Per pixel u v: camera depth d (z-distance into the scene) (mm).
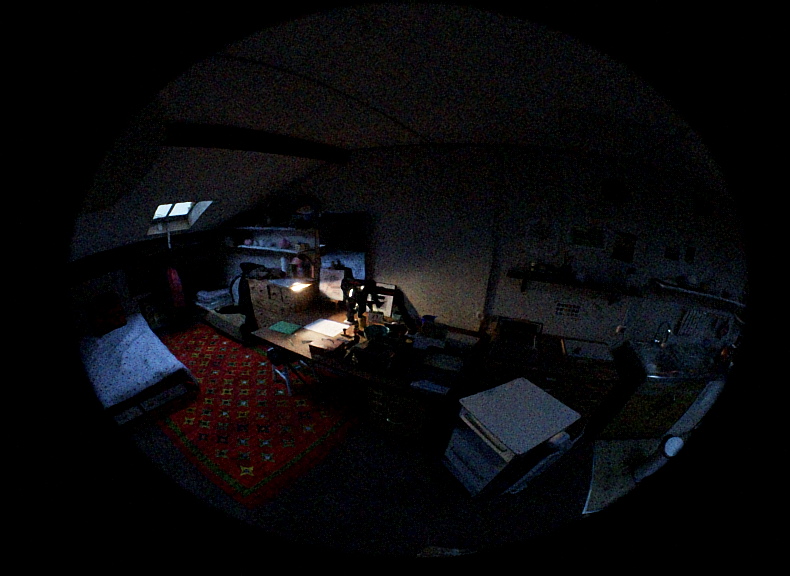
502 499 1018
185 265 3181
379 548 572
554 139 1297
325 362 1619
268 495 917
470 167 1798
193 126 868
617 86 421
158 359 1657
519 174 1674
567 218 1634
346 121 1296
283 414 1808
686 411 956
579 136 1120
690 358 1178
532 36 302
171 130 756
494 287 2013
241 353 2638
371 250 2359
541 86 644
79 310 1355
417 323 2206
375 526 805
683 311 1349
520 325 1857
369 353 1634
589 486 918
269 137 1386
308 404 1988
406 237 2185
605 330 1719
